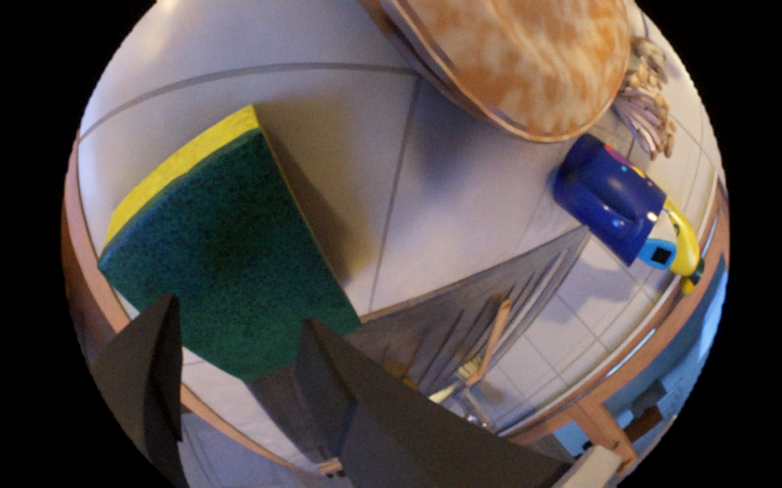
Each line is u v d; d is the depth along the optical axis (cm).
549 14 8.6
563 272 45.5
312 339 6.3
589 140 19.5
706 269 21.3
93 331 67.5
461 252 20.3
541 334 57.9
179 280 6.5
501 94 8.8
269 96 7.9
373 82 9.5
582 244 44.3
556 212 26.6
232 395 17.2
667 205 23.4
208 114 7.0
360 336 20.0
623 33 10.0
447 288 22.3
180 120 6.5
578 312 48.8
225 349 9.3
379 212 13.8
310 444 37.8
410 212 15.0
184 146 6.8
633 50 17.1
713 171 14.8
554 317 54.4
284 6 6.0
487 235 20.9
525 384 63.0
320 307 10.5
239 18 5.4
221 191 5.9
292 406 22.8
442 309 24.3
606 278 42.5
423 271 19.2
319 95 8.8
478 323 35.7
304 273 9.1
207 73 6.1
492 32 7.1
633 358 38.5
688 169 22.4
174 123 6.4
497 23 7.0
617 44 10.6
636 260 36.2
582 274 47.4
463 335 35.5
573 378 49.8
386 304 19.4
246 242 7.2
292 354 11.7
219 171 5.6
